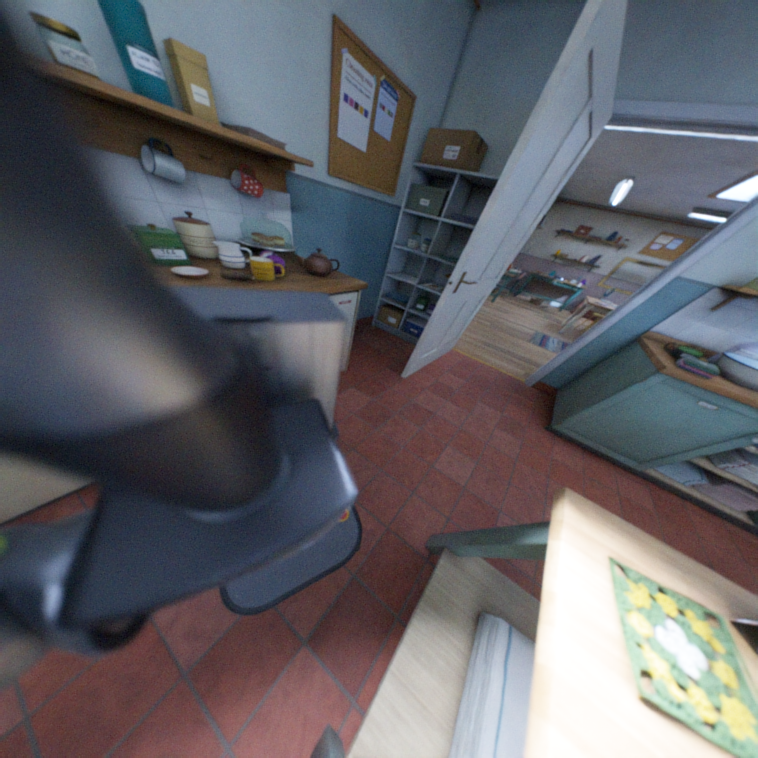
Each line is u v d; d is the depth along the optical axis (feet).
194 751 1.654
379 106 3.737
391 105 3.863
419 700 1.684
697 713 0.783
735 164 6.749
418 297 6.998
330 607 2.380
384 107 3.803
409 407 5.145
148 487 0.264
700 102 3.227
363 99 3.509
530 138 2.489
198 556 0.439
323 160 3.700
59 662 1.820
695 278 4.130
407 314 7.264
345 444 4.013
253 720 1.795
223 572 0.429
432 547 2.824
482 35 3.934
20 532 0.491
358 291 3.884
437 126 4.841
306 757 1.722
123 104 2.037
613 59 2.569
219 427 0.250
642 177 9.234
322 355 0.809
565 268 17.607
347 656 2.146
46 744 1.569
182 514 0.486
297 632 2.200
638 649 0.883
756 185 8.586
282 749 1.727
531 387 7.086
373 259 6.208
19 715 1.626
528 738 0.726
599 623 0.935
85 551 0.414
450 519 3.357
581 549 1.160
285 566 2.064
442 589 2.226
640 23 3.153
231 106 2.633
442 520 3.316
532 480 4.235
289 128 3.131
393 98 3.812
